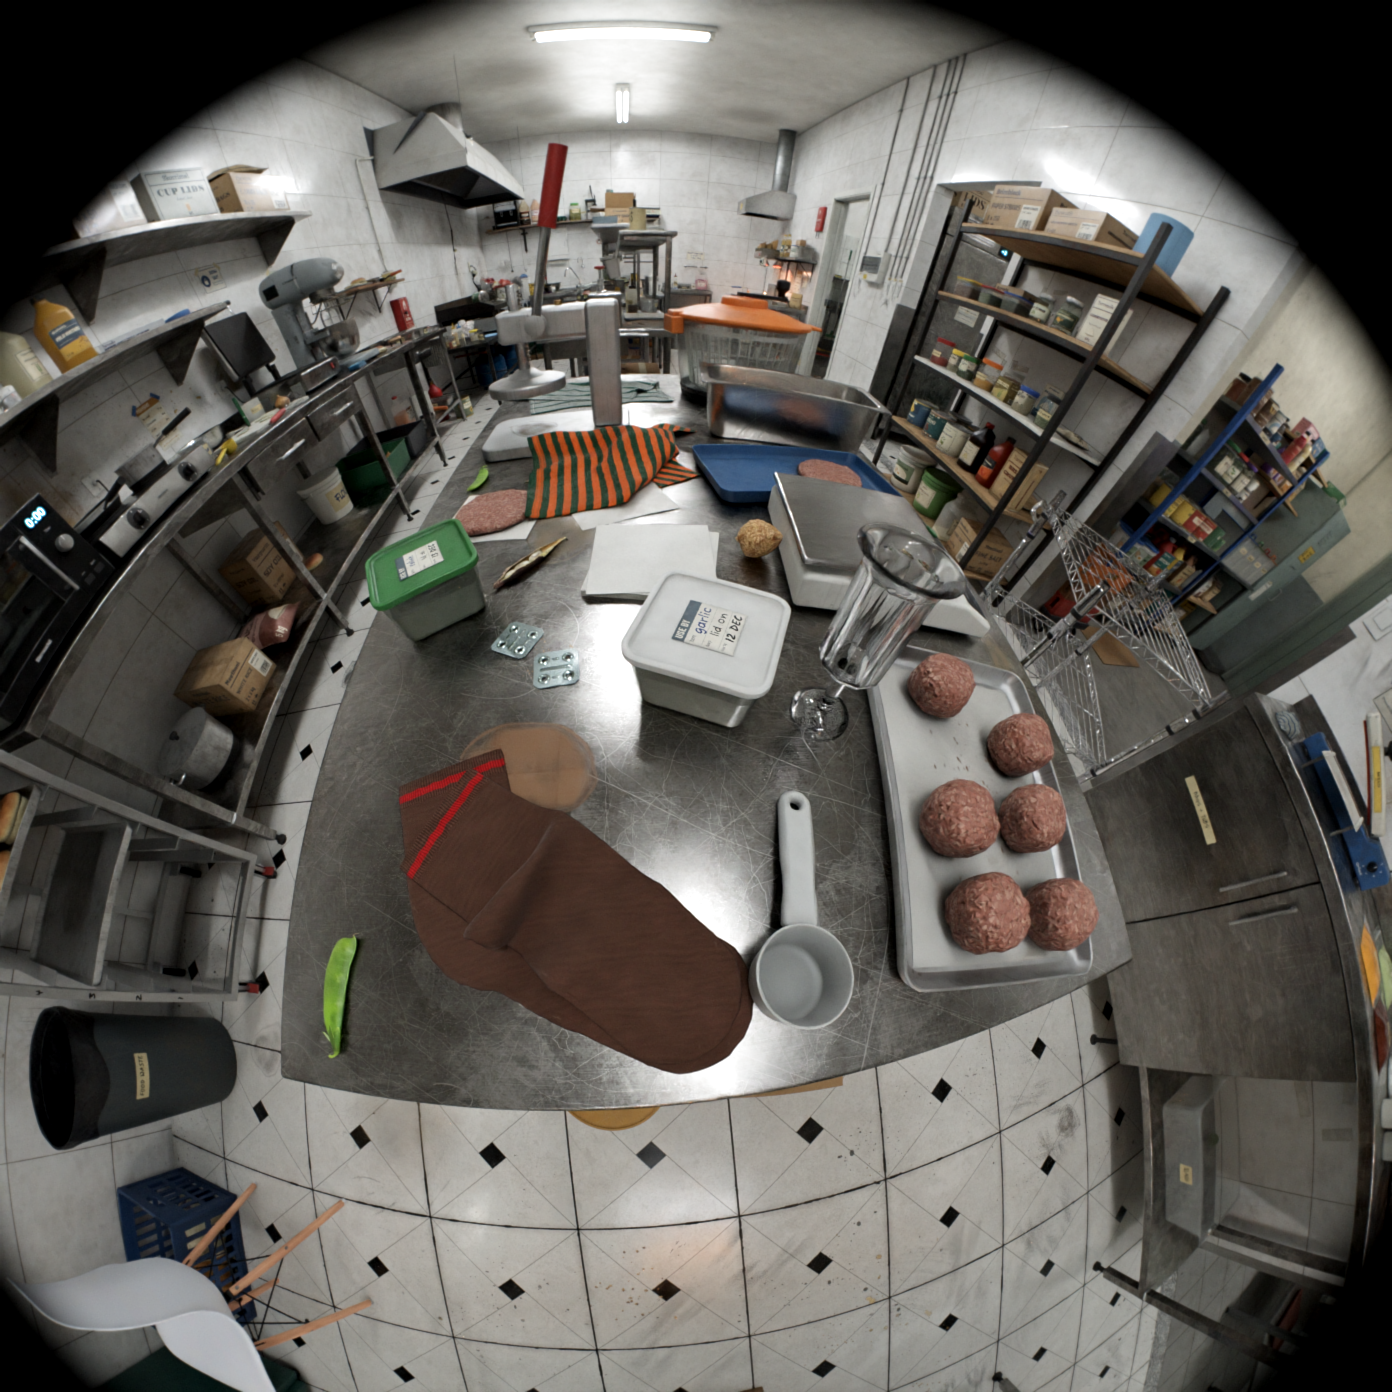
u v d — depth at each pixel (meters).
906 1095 0.894
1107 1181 0.694
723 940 0.239
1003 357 1.119
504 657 0.321
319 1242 0.597
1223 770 0.538
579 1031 0.213
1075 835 0.278
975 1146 0.815
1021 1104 0.856
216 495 0.734
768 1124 0.871
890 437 2.791
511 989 0.219
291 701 1.331
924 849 0.264
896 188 0.963
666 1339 0.592
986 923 0.202
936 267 1.264
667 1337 0.595
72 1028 0.327
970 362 1.186
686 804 0.274
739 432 0.521
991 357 1.183
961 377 1.152
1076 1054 0.905
